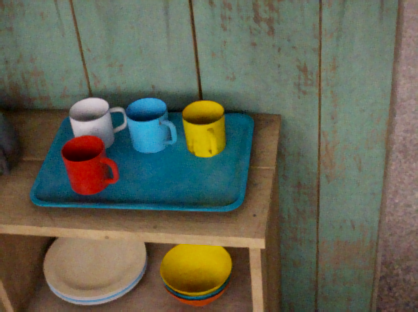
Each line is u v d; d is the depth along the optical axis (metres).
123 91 1.691
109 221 1.438
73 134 1.659
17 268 1.683
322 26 1.506
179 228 1.407
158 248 1.853
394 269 2.241
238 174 1.498
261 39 1.548
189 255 1.740
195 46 1.600
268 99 1.645
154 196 1.478
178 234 1.396
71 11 1.573
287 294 2.064
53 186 1.528
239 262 1.795
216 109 1.569
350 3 1.463
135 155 1.585
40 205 1.459
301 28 1.516
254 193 1.466
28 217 1.464
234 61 1.594
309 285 2.026
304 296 2.059
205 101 1.568
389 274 2.228
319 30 1.515
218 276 1.702
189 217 1.428
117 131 1.620
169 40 1.583
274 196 1.694
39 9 1.580
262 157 1.549
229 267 1.672
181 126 1.646
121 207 1.432
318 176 1.817
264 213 1.420
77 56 1.646
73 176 1.469
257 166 1.528
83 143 1.514
